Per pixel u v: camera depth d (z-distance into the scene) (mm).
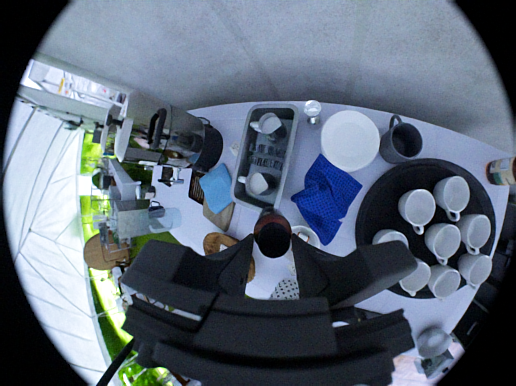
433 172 216
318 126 357
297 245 108
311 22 208
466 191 139
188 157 404
